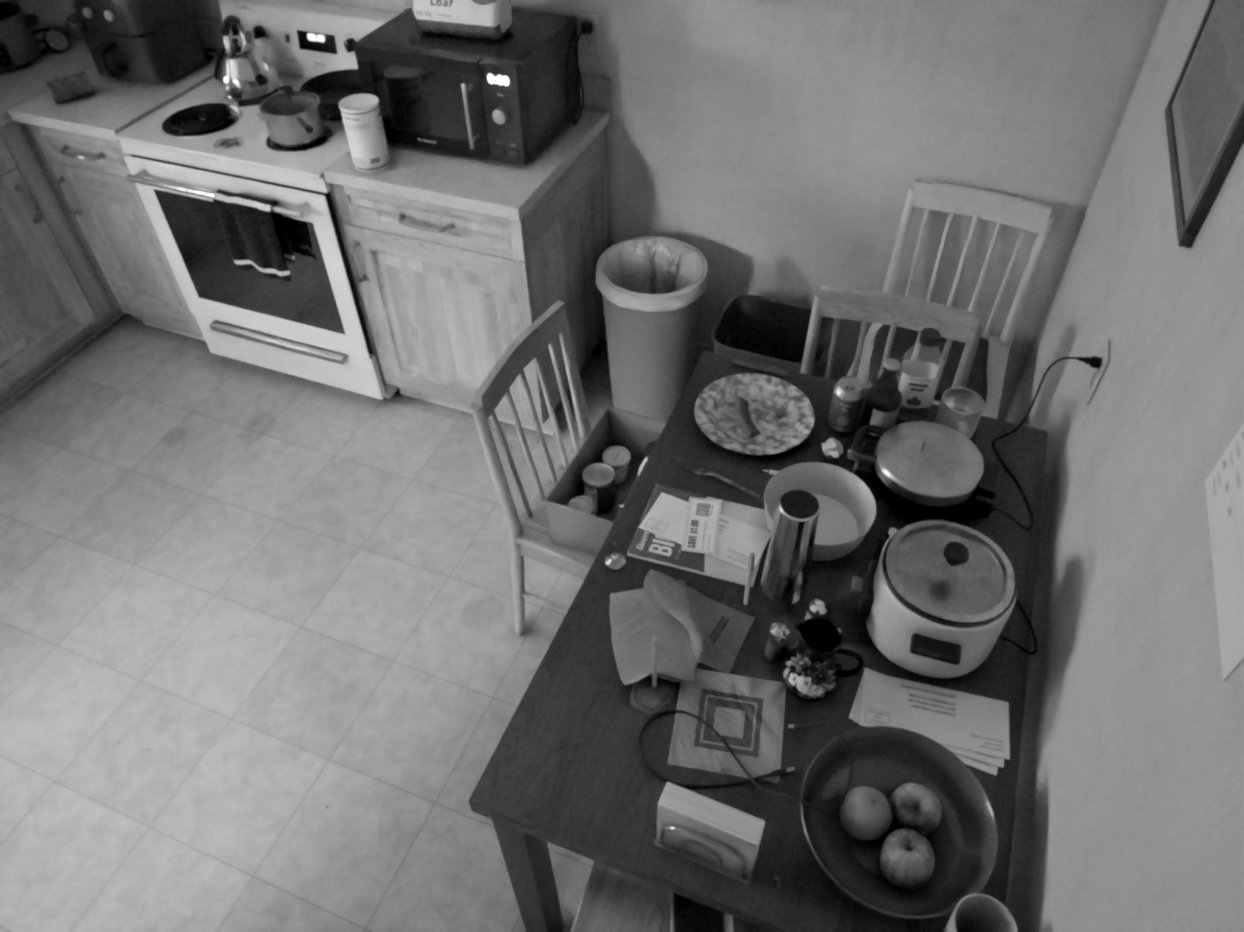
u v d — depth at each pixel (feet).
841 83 7.946
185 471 9.588
